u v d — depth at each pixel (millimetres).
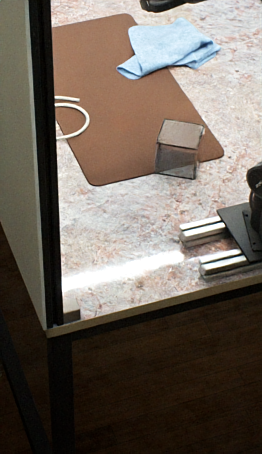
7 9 1454
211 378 2687
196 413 2608
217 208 1957
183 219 1937
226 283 1816
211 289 1814
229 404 2626
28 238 1692
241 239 1842
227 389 2660
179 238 1900
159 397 2647
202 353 2748
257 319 2831
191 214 1947
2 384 2691
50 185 1556
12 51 1485
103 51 2351
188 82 2259
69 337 1792
